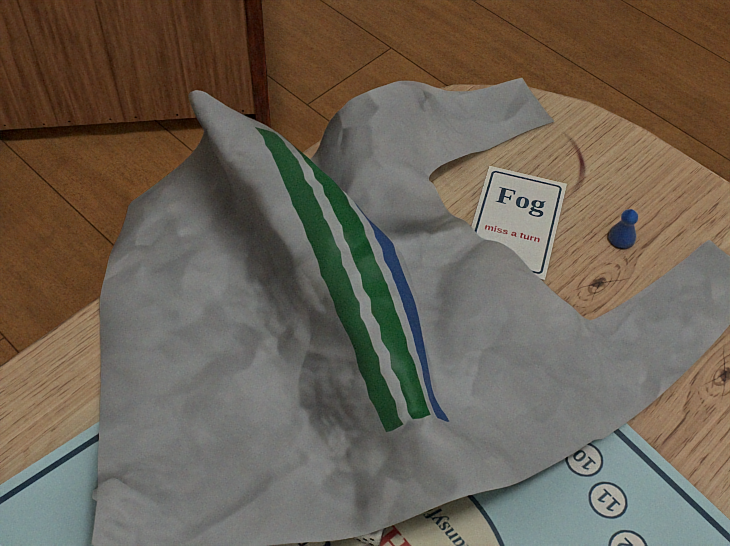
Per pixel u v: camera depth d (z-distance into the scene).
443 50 1.853
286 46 1.847
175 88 1.608
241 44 1.548
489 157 0.694
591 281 0.631
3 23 1.461
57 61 1.532
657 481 0.547
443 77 1.809
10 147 1.675
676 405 0.579
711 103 1.788
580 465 0.552
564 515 0.534
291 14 1.902
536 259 0.639
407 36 1.873
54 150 1.674
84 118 1.638
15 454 0.549
